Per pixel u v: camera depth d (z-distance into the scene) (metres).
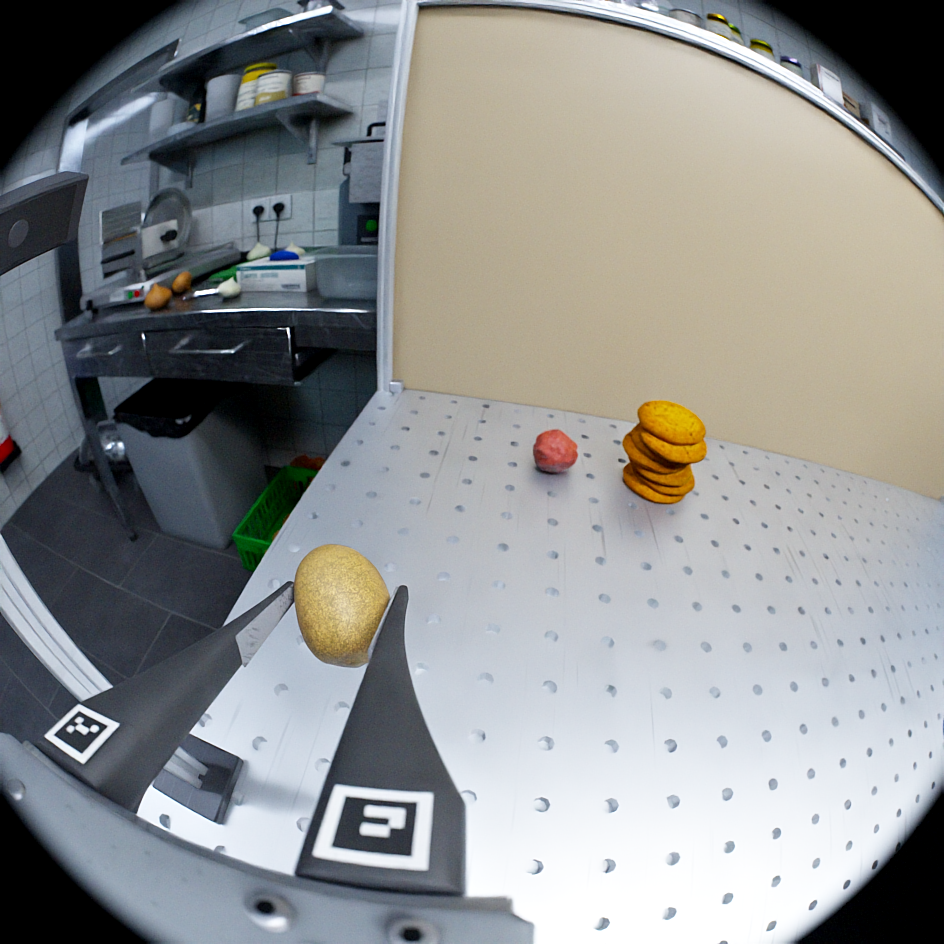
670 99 0.374
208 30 0.633
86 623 1.014
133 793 0.052
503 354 0.655
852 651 0.322
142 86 0.598
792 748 0.248
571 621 0.371
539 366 0.658
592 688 0.316
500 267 0.576
